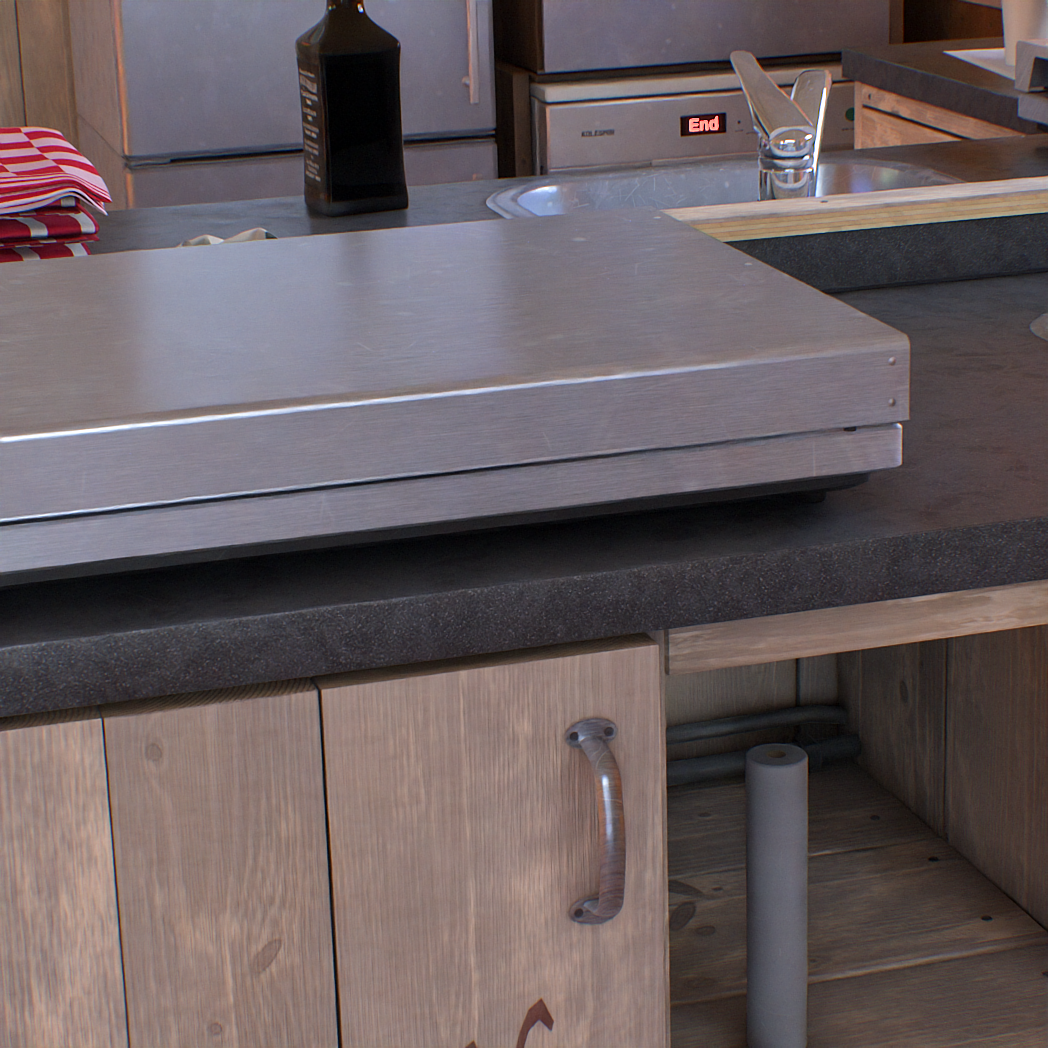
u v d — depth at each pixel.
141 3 4.036
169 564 1.488
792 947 1.755
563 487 1.530
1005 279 2.197
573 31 4.241
